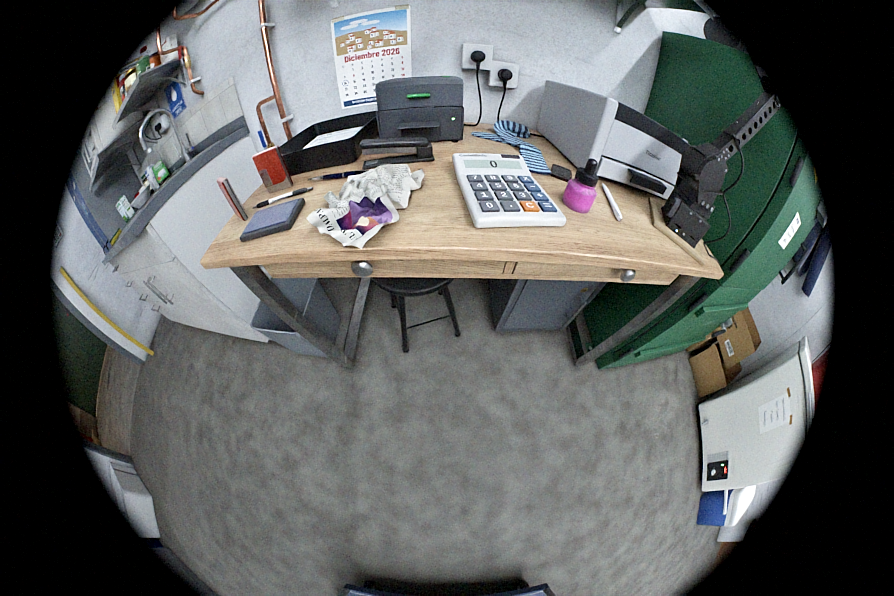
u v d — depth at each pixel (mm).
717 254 279
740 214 176
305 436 698
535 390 831
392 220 258
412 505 570
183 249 354
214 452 536
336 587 252
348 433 728
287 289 855
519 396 821
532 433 728
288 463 613
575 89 304
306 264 354
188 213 350
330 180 357
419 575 360
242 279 353
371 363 906
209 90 275
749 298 323
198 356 831
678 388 724
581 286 691
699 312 370
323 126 542
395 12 267
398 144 343
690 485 347
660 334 513
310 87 440
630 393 769
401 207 280
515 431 739
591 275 365
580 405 774
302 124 549
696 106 181
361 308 1029
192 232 381
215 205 459
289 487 547
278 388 806
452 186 323
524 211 261
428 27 321
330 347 693
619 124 260
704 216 219
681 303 405
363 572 344
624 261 246
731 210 204
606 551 308
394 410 795
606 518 433
